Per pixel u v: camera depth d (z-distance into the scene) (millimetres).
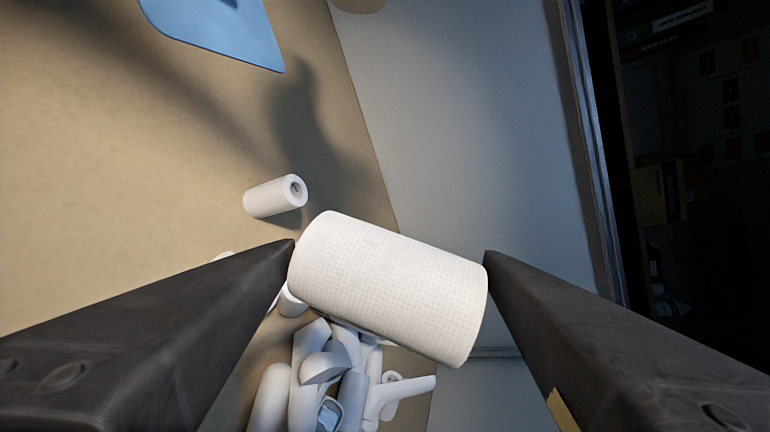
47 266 190
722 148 1023
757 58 931
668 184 955
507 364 819
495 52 648
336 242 103
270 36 475
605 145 1091
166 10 310
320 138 556
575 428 57
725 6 792
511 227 746
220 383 66
